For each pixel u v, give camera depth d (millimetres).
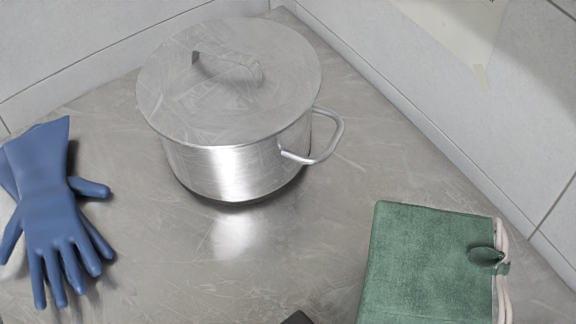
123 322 583
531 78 511
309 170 717
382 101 795
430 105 714
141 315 589
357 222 664
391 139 747
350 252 637
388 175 708
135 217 677
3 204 693
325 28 875
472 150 673
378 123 767
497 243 503
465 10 552
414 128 759
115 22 839
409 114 775
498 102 580
